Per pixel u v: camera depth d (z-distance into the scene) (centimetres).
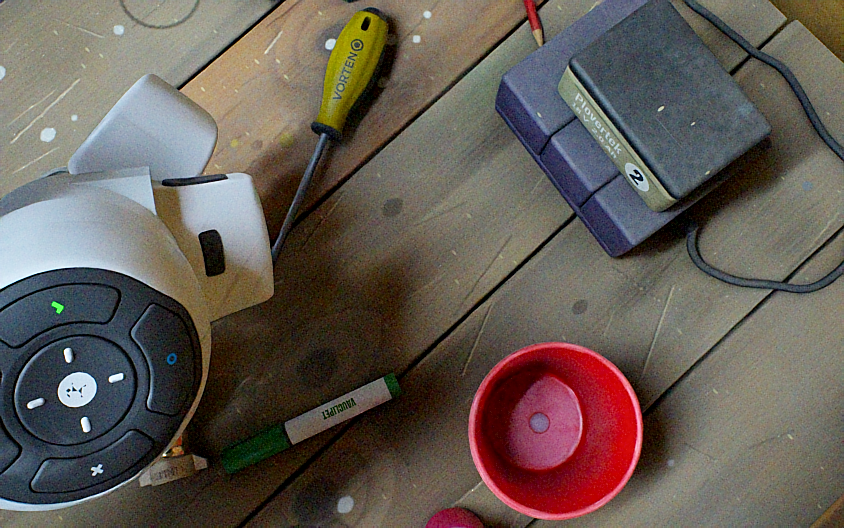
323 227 63.6
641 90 52.1
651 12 52.8
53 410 24.0
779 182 64.2
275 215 63.7
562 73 58.1
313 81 65.3
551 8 66.3
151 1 66.3
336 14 66.1
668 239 63.5
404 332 62.5
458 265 63.2
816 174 64.3
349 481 60.8
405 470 61.0
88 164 42.0
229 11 66.2
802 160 64.5
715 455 61.2
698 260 62.4
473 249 63.4
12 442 23.5
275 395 61.8
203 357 27.0
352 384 61.9
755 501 60.8
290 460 61.1
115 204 34.3
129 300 24.7
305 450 61.2
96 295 24.1
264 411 61.6
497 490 51.4
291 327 62.5
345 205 63.9
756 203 64.0
